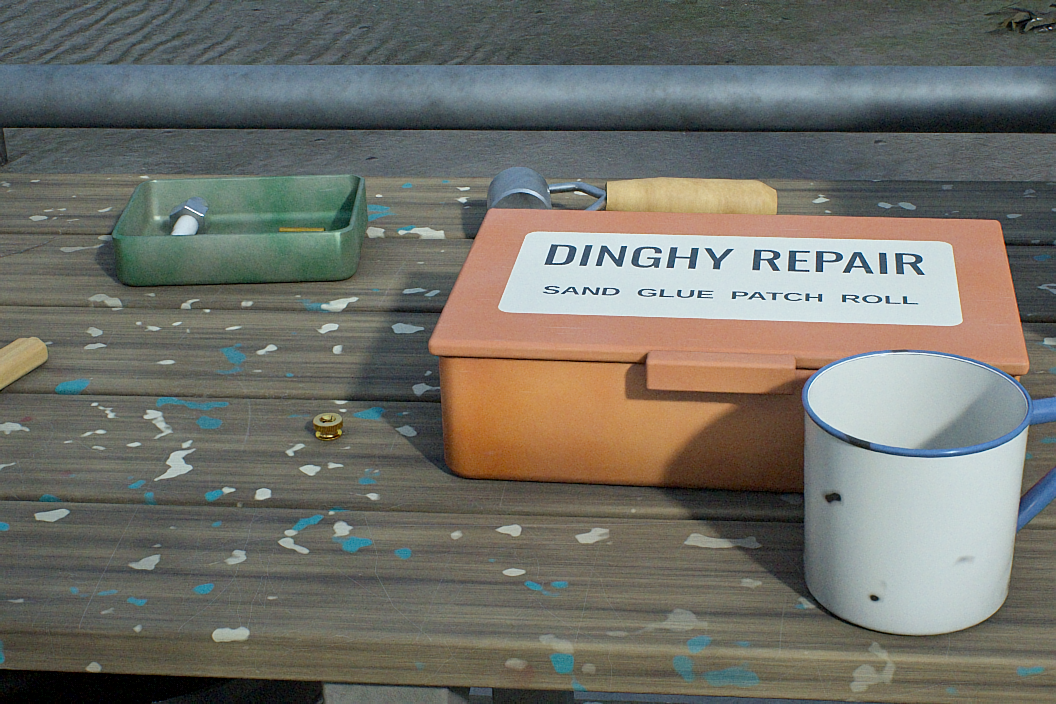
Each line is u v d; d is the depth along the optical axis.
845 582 0.705
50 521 0.802
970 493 0.677
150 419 0.884
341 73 1.201
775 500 0.799
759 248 0.869
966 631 0.708
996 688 0.695
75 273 1.046
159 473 0.837
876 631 0.709
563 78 1.184
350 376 0.919
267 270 1.018
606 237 0.887
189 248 1.012
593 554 0.765
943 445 0.750
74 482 0.832
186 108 1.210
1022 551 0.757
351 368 0.927
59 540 0.788
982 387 0.729
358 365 0.930
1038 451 0.830
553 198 1.127
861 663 0.697
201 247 1.012
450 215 1.107
